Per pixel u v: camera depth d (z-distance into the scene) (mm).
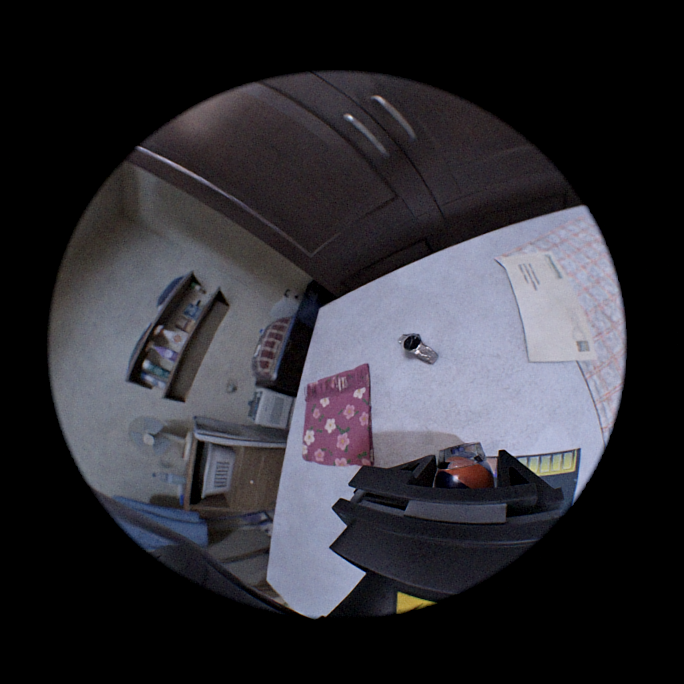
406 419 234
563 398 84
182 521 418
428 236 383
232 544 605
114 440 455
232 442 793
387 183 279
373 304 417
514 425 123
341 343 434
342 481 244
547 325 123
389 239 426
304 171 270
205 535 455
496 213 244
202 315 1084
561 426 74
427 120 106
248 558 482
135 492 395
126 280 709
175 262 1071
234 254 1222
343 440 280
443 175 216
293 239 480
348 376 348
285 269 1359
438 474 81
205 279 1304
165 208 680
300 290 1592
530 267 156
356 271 565
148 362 761
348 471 249
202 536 436
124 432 547
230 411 1272
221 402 1236
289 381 1280
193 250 1152
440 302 281
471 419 168
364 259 512
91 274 413
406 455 203
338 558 143
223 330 1388
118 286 652
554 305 118
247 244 1125
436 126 112
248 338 1563
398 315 343
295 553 185
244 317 1569
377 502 62
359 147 202
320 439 319
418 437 206
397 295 371
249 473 896
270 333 1337
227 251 1189
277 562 181
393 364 299
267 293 1693
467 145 124
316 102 99
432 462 86
